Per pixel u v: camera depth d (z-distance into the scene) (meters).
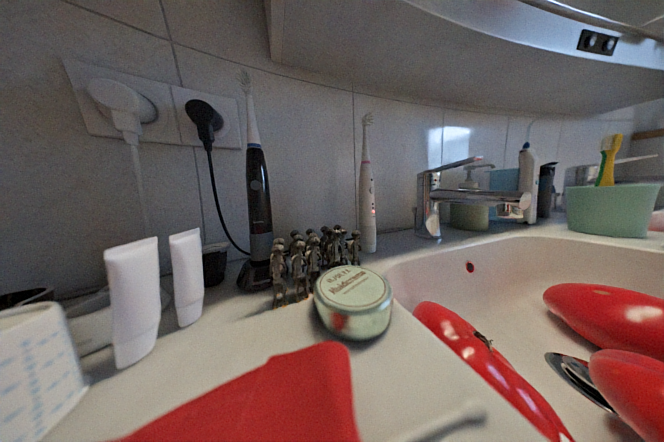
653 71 0.512
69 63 0.226
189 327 0.161
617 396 0.179
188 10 0.266
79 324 0.152
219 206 0.261
